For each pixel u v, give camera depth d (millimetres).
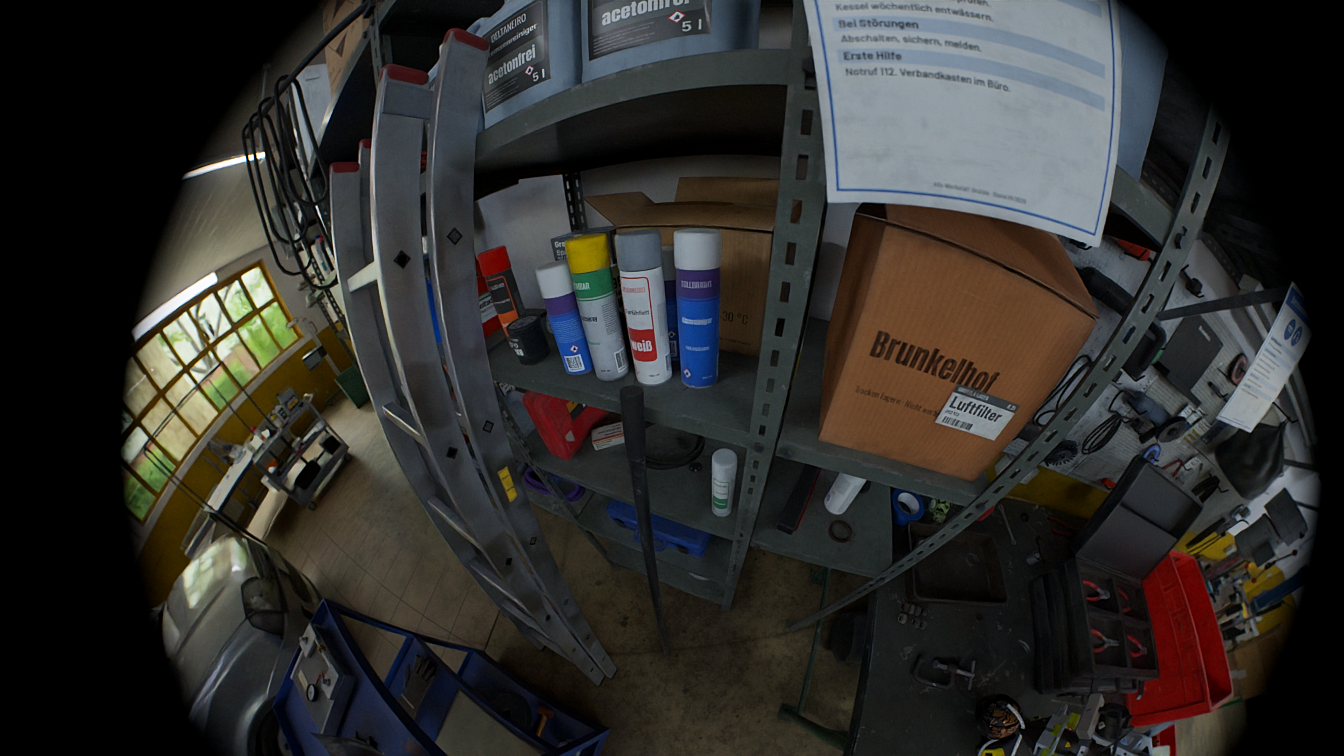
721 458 562
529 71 138
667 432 890
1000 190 98
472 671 871
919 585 653
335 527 1312
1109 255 254
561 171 537
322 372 2416
